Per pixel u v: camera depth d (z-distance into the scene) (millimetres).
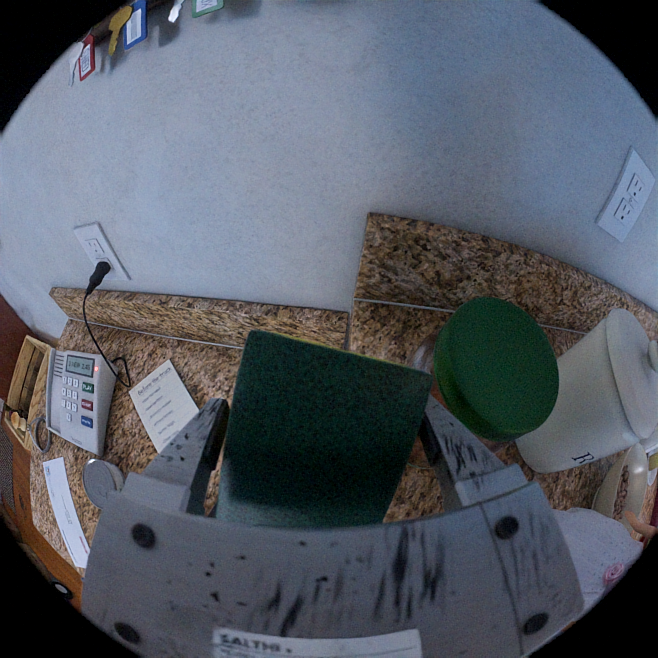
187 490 64
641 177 80
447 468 77
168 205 220
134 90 104
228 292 339
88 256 273
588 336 147
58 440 273
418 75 113
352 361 93
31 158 98
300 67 116
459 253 222
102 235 242
